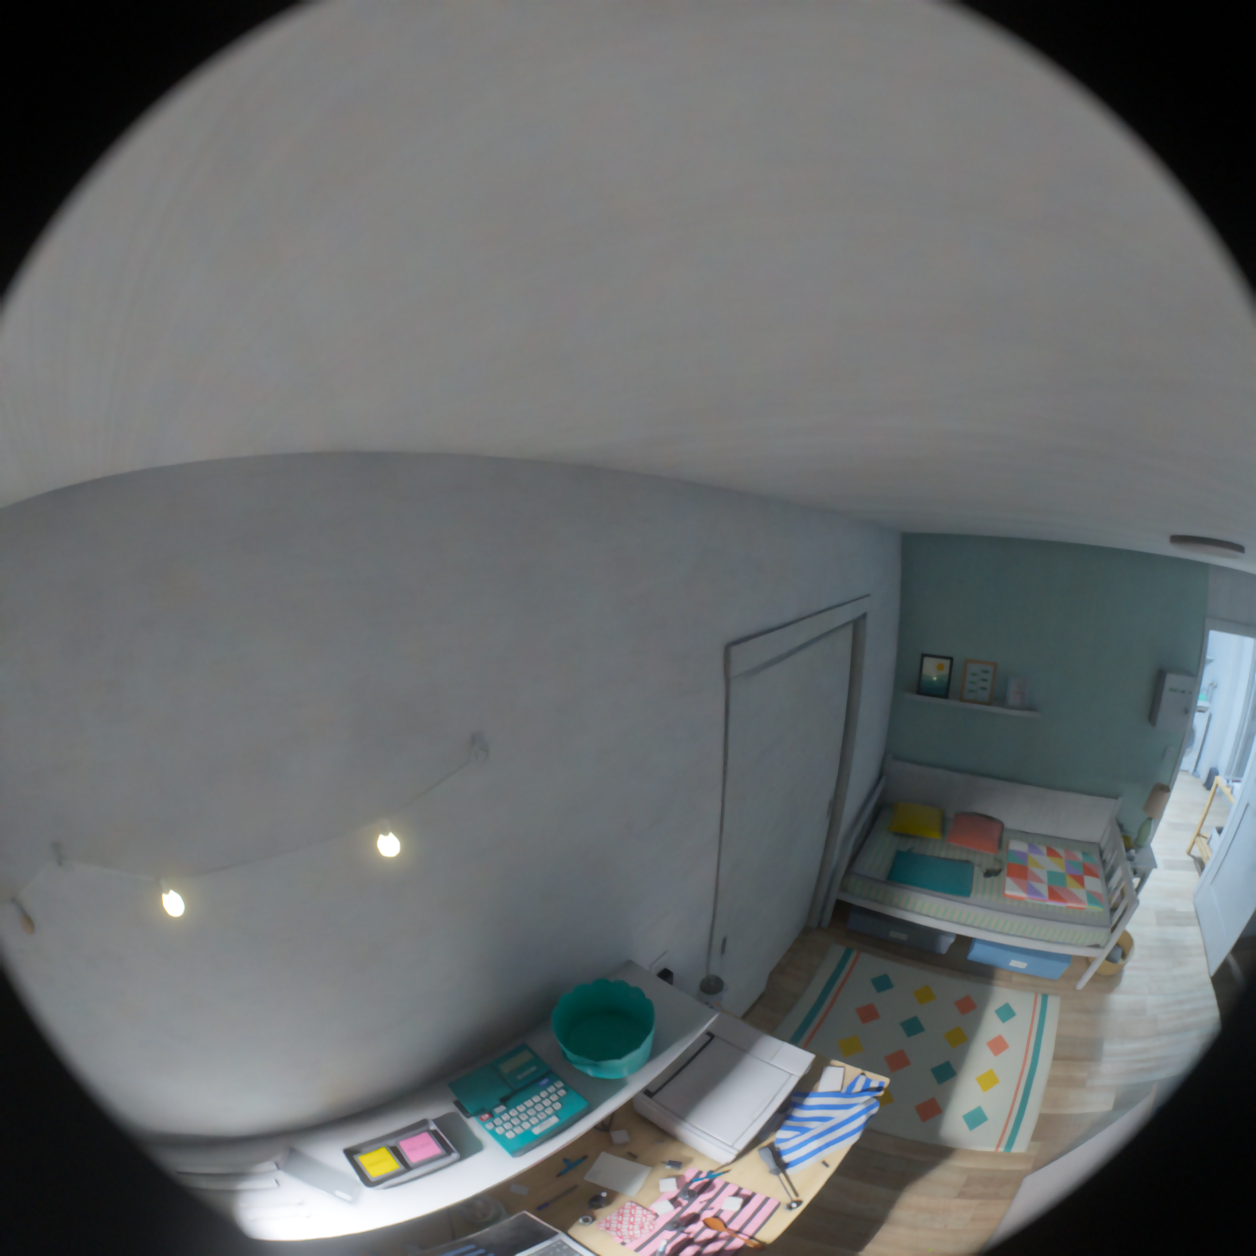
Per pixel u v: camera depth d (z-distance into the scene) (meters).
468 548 0.507
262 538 0.330
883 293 0.147
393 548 0.439
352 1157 0.228
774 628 1.130
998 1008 1.174
